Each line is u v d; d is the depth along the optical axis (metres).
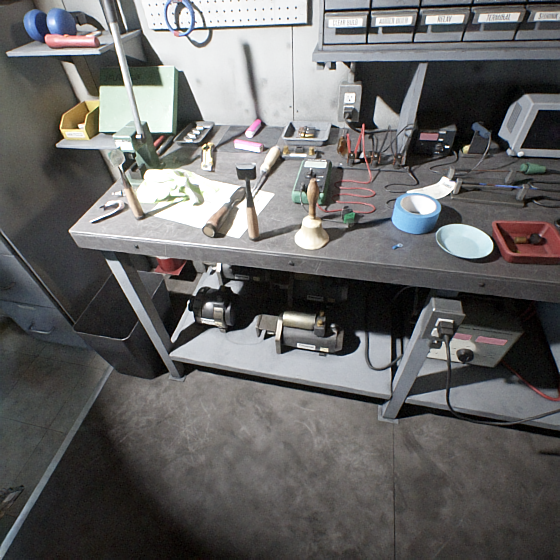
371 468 1.285
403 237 0.815
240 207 0.945
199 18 1.089
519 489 1.206
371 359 1.353
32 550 1.185
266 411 1.463
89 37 0.996
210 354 1.421
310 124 1.237
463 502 1.192
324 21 0.839
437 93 1.106
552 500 1.178
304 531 1.168
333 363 1.354
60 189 1.387
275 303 1.583
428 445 1.325
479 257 0.723
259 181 1.006
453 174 0.924
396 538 1.138
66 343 1.714
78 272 1.538
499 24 0.768
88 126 1.277
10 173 1.175
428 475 1.256
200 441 1.396
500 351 1.199
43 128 1.277
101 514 1.245
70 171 1.425
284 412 1.455
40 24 1.075
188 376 1.603
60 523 1.234
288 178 1.033
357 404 1.456
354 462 1.304
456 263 0.745
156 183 1.063
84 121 1.390
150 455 1.372
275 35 1.092
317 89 1.180
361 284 1.625
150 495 1.275
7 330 1.870
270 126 1.300
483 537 1.123
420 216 0.783
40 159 1.281
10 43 1.121
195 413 1.478
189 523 1.207
